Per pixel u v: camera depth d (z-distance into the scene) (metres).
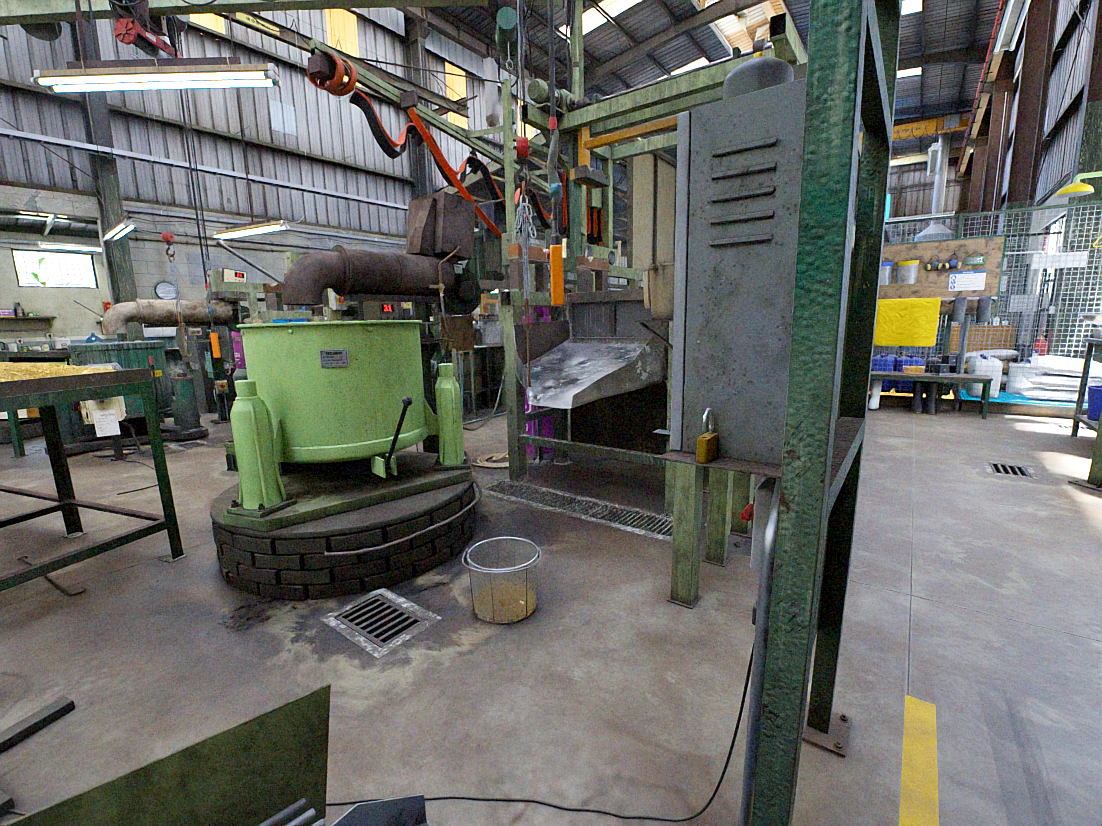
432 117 3.198
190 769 0.380
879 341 5.483
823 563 1.107
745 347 0.716
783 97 0.631
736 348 0.724
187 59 2.445
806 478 0.590
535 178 4.686
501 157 4.062
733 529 2.423
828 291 0.542
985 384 5.056
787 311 0.674
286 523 1.881
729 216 0.694
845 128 0.506
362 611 1.820
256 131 8.874
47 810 0.311
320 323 1.903
